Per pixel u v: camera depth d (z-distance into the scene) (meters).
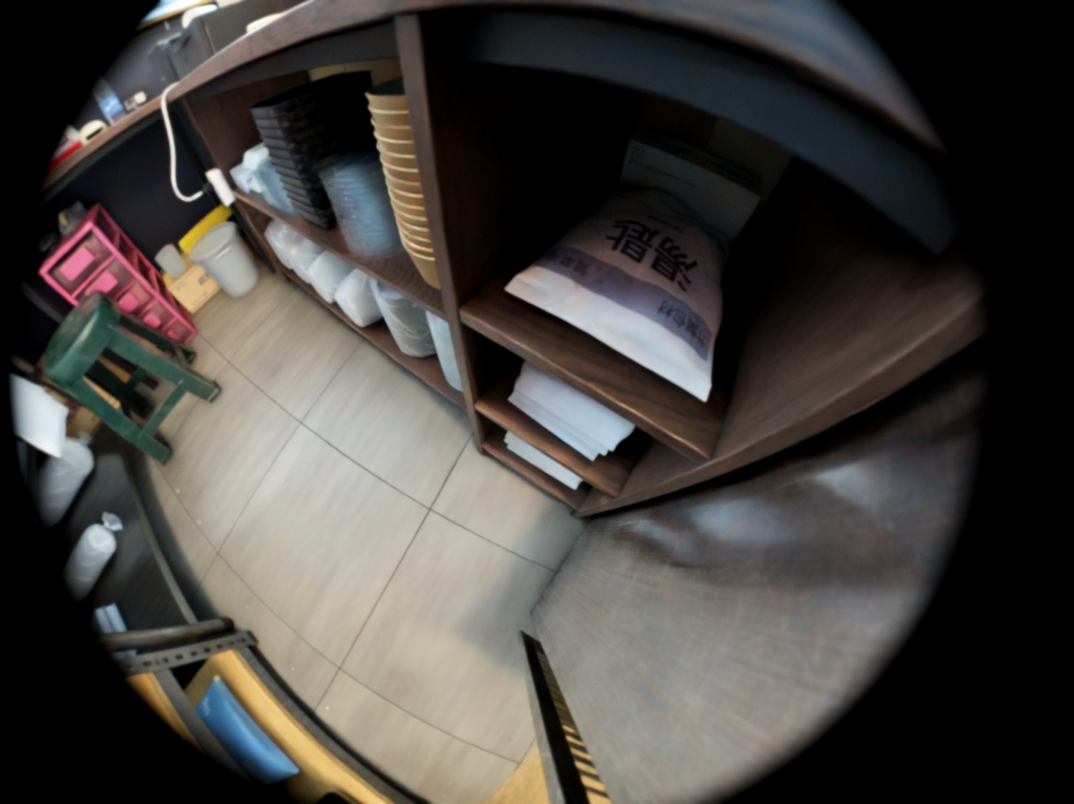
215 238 0.940
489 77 0.150
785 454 0.154
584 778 0.330
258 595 0.525
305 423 0.779
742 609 0.110
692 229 0.258
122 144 0.548
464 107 0.152
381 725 0.397
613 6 0.057
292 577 0.563
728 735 0.059
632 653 0.164
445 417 0.802
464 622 0.544
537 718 0.184
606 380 0.243
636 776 0.072
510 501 0.692
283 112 0.327
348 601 0.550
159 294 0.752
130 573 0.379
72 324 0.396
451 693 0.453
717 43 0.067
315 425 0.777
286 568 0.572
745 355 0.242
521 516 0.674
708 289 0.241
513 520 0.669
